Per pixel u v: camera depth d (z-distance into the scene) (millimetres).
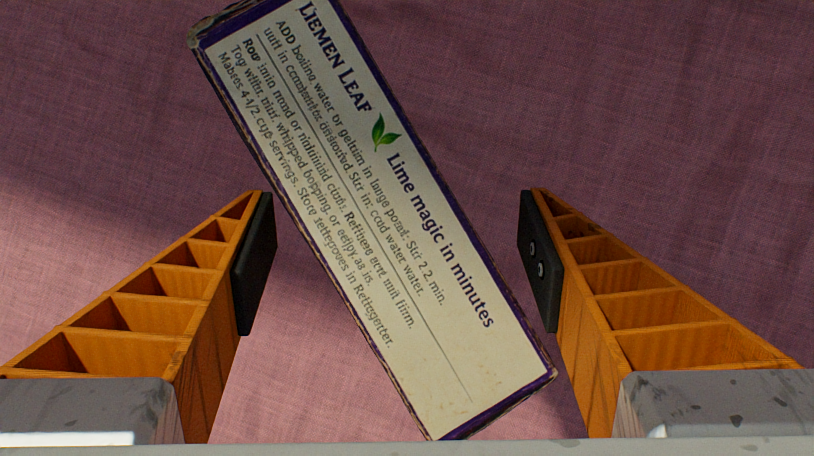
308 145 119
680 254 325
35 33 383
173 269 109
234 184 363
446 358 118
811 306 315
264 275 130
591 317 97
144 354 92
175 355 88
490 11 340
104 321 101
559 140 334
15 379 79
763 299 318
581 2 332
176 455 60
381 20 349
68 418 73
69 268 380
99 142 377
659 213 326
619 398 82
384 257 119
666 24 326
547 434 336
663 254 326
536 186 336
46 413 74
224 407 365
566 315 111
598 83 331
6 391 77
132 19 373
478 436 341
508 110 338
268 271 134
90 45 377
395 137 120
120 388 78
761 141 318
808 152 315
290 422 358
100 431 71
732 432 72
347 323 353
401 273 119
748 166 319
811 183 315
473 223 342
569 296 109
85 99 378
